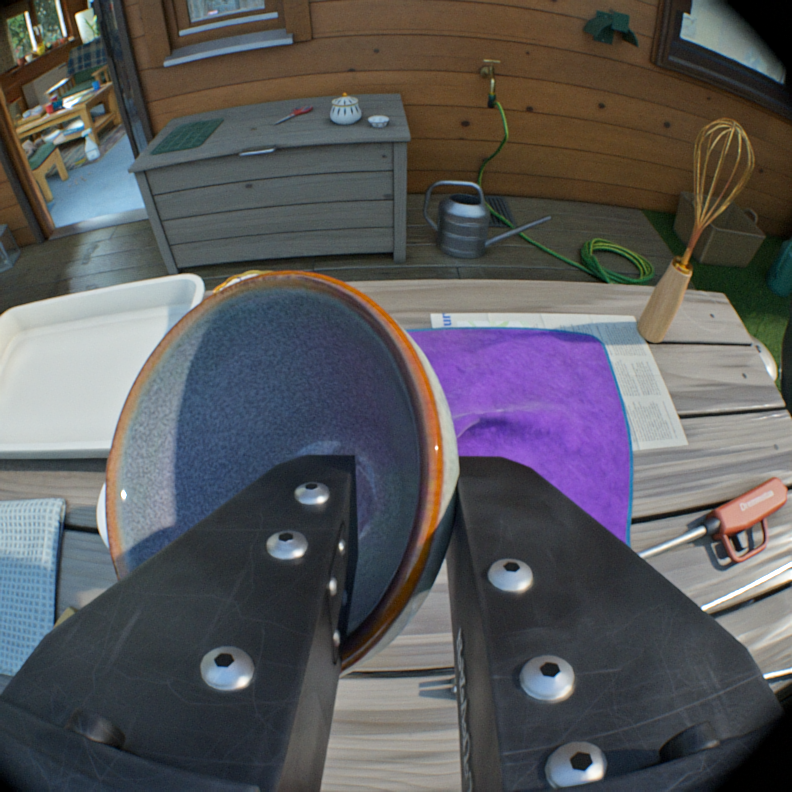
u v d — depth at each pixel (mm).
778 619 248
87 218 2347
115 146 3095
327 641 58
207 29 1500
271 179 1547
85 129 3003
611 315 467
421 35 1547
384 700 264
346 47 1597
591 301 481
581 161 1983
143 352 457
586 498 341
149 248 2048
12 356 471
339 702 264
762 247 1997
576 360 426
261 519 72
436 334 452
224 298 113
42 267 2079
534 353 433
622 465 356
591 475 353
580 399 399
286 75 1694
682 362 424
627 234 1993
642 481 348
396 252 1809
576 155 1959
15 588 298
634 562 56
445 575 317
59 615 293
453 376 420
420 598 77
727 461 349
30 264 2119
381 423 125
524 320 464
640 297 485
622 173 2002
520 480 82
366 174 1541
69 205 2513
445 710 257
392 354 87
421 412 80
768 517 308
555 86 1681
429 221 1844
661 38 1331
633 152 1893
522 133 1899
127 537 110
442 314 472
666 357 429
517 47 1551
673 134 1760
